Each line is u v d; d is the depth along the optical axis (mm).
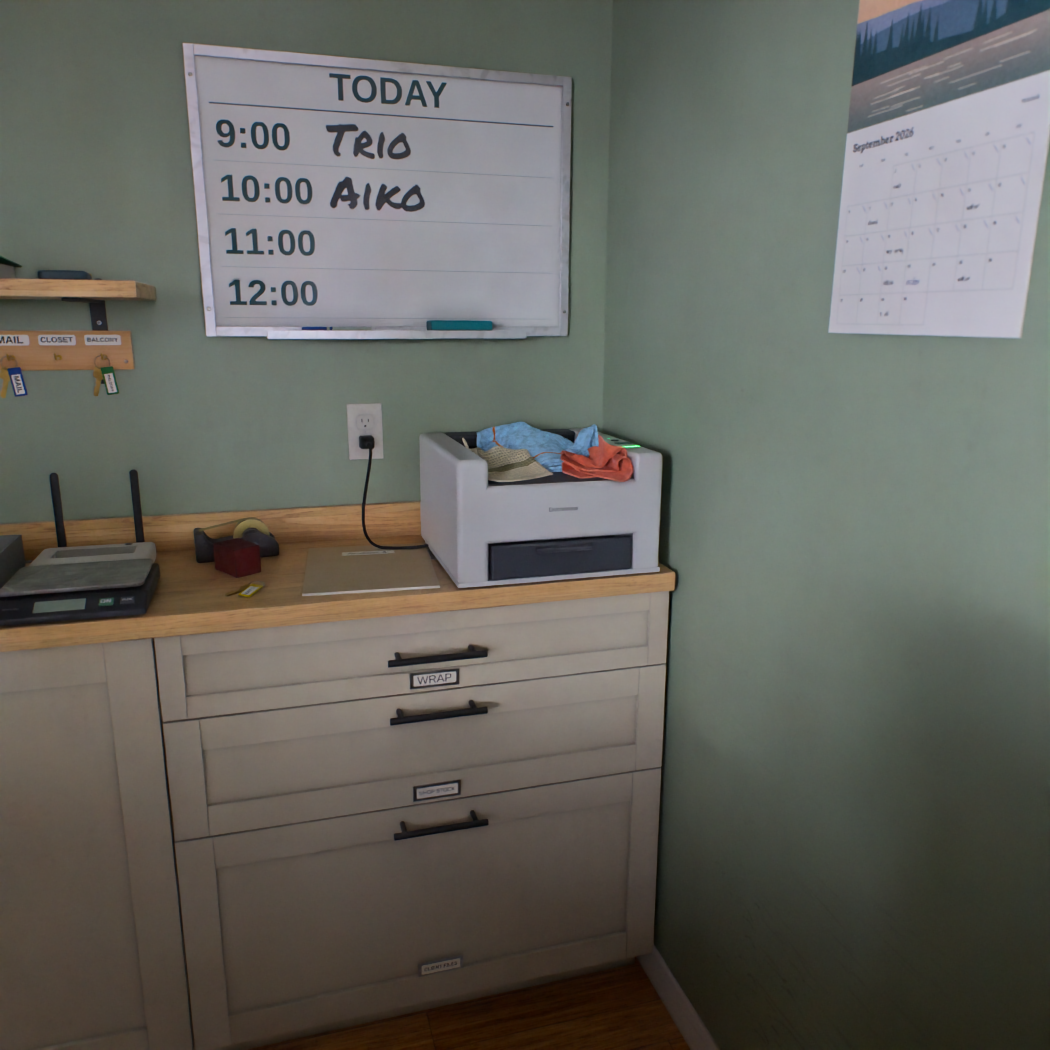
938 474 960
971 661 932
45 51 1472
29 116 1486
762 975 1397
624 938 1750
